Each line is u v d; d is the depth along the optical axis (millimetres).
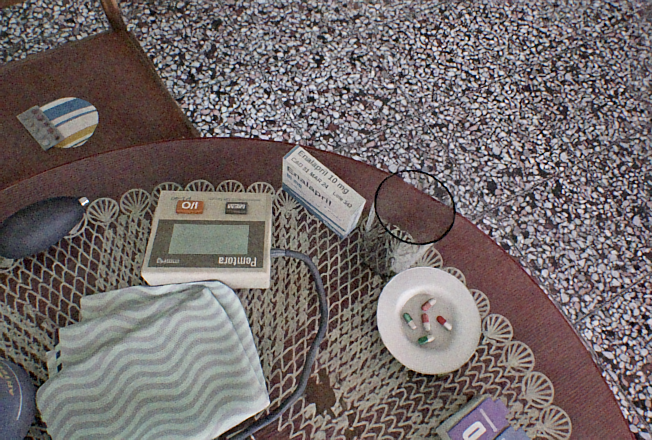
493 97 1634
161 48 1572
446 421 470
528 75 1695
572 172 1536
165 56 1559
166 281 470
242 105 1510
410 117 1560
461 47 1718
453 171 1489
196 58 1569
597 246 1430
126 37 1022
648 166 1579
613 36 1828
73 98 918
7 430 396
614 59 1775
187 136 927
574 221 1459
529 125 1599
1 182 831
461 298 516
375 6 1760
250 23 1659
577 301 1348
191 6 1663
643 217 1492
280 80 1568
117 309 484
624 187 1533
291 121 1504
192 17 1643
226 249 476
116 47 987
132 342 465
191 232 486
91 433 428
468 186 1471
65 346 460
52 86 922
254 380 456
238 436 441
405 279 518
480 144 1544
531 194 1484
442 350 492
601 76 1731
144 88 949
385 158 1483
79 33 1562
